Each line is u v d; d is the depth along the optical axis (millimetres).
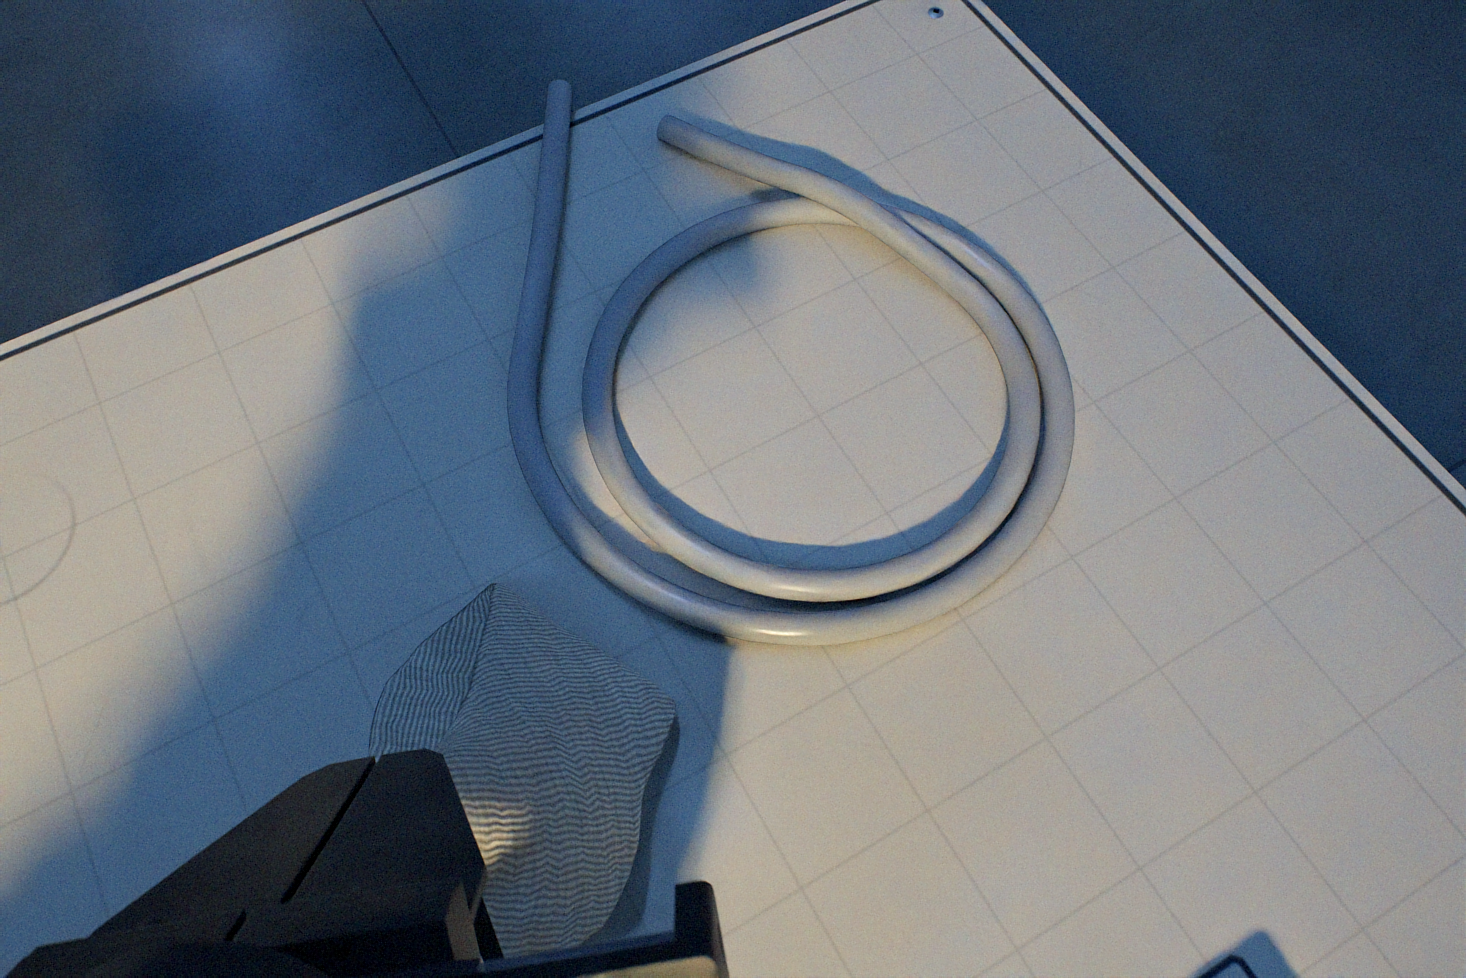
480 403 453
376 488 435
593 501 432
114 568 419
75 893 365
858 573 405
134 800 379
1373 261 1560
